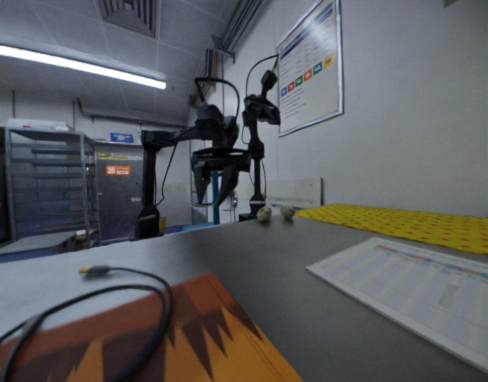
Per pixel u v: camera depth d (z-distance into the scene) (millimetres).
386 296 140
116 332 114
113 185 2290
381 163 637
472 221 345
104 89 2673
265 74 505
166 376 87
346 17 718
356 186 725
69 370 87
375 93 642
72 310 137
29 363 88
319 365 92
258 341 107
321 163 876
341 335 110
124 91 2776
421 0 497
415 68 529
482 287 136
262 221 441
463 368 80
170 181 3957
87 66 2036
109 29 1620
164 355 98
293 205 1044
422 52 510
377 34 619
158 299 150
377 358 92
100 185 2208
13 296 150
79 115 3002
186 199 4179
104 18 1498
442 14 458
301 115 974
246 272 197
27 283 174
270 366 91
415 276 164
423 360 88
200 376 87
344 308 134
